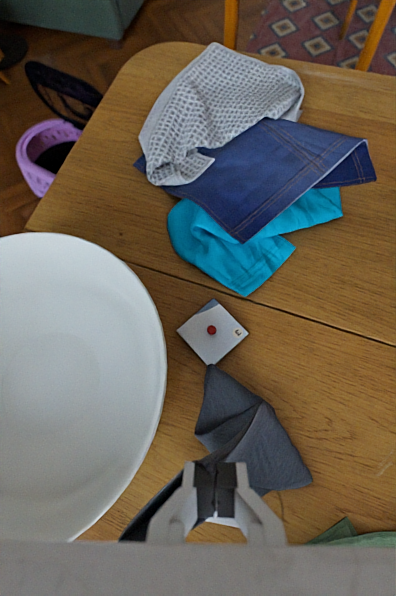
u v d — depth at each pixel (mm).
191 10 1735
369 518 297
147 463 327
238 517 138
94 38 1725
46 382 356
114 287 351
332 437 321
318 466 314
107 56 1667
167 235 415
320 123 456
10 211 1386
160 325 285
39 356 366
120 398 332
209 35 1656
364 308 362
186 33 1676
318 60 1525
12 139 1527
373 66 1483
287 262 388
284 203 398
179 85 461
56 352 366
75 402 346
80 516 258
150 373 322
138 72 522
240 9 1704
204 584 94
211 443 315
